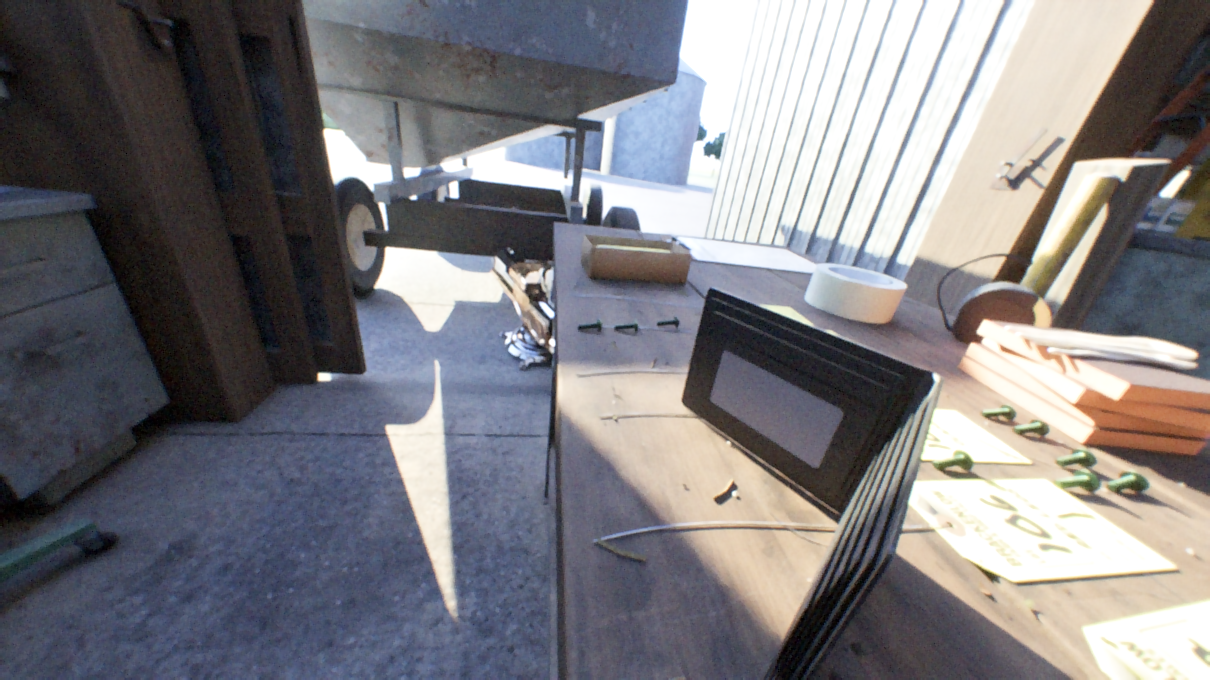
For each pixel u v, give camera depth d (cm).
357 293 232.7
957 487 23.4
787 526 19.2
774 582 16.5
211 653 76.7
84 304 97.7
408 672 77.9
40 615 78.7
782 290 60.9
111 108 92.4
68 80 89.2
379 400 153.7
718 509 19.7
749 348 22.2
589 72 181.2
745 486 21.4
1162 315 136.3
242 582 88.8
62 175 96.7
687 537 18.0
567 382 28.8
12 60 86.4
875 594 16.6
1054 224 131.6
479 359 192.0
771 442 22.3
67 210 90.8
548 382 180.9
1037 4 142.1
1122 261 146.4
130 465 112.9
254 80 119.4
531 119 217.2
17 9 83.1
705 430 25.6
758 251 88.1
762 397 22.2
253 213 125.3
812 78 273.0
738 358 23.0
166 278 110.3
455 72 184.7
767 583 16.5
